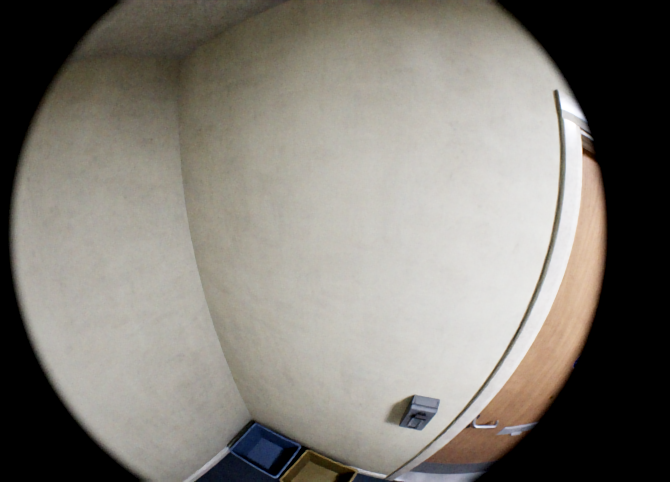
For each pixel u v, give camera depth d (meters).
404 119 0.383
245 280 0.765
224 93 0.579
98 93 0.414
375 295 0.529
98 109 0.437
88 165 0.463
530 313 0.315
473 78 0.282
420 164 0.395
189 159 0.745
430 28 0.280
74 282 0.451
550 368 0.339
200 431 0.920
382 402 0.627
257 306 0.777
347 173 0.478
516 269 0.336
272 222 0.624
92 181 0.488
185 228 0.850
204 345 0.981
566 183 0.219
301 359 0.753
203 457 0.903
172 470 0.649
